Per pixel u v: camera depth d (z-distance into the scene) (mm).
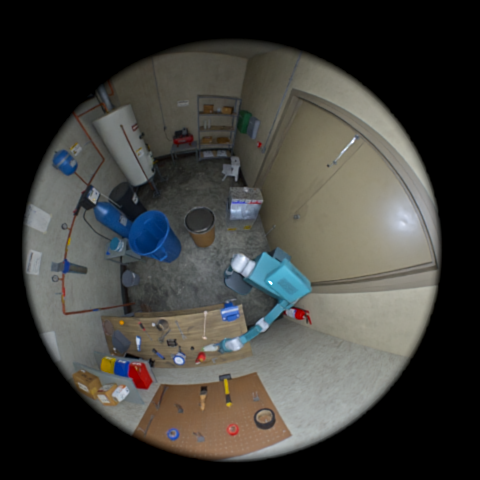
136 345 744
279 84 486
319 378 363
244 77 825
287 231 1604
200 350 847
